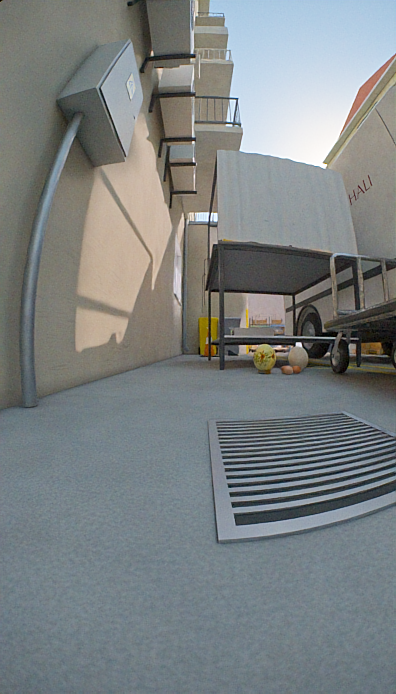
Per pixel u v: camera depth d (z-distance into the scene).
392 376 0.983
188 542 0.134
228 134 2.588
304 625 0.060
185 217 5.403
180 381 0.982
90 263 0.865
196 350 5.913
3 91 0.147
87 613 0.062
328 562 0.102
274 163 1.479
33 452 0.241
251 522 0.155
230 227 1.469
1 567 0.067
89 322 0.899
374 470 0.205
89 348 0.905
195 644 0.055
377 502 0.148
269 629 0.062
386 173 1.265
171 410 0.510
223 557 0.119
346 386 0.775
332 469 0.221
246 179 1.465
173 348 3.886
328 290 2.604
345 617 0.058
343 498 0.170
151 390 0.758
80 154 0.596
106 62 0.329
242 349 5.971
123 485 0.204
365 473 0.204
